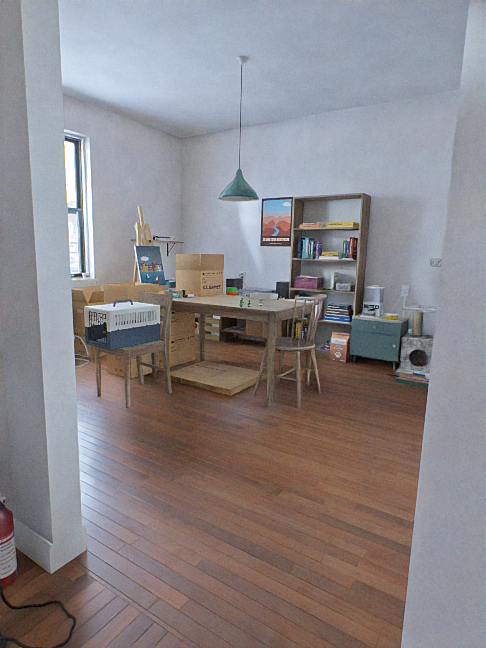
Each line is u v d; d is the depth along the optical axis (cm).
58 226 132.5
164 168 553.5
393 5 261.9
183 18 281.8
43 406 136.0
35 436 141.3
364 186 445.3
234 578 144.8
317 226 453.3
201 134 555.2
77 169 464.2
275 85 389.5
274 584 142.5
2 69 124.4
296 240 477.3
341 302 472.9
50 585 139.9
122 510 181.4
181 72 366.1
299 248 471.1
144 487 199.5
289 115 471.9
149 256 487.0
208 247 572.9
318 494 197.0
